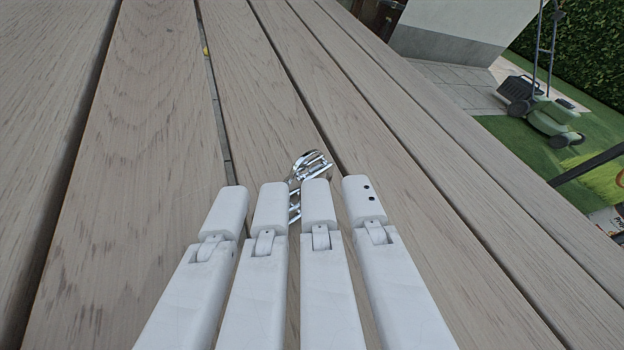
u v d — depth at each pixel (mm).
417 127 260
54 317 86
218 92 205
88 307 90
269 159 167
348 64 326
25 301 92
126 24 234
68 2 232
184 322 52
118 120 153
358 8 2241
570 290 164
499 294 146
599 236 218
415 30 2590
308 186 97
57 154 127
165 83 191
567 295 160
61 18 211
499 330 130
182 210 125
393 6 1757
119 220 114
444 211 182
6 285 88
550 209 225
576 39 4571
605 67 4236
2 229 99
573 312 152
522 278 159
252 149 169
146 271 103
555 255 184
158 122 161
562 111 2215
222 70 227
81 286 94
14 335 85
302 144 188
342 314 51
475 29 2911
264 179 154
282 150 177
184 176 139
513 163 267
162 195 128
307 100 235
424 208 178
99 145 137
